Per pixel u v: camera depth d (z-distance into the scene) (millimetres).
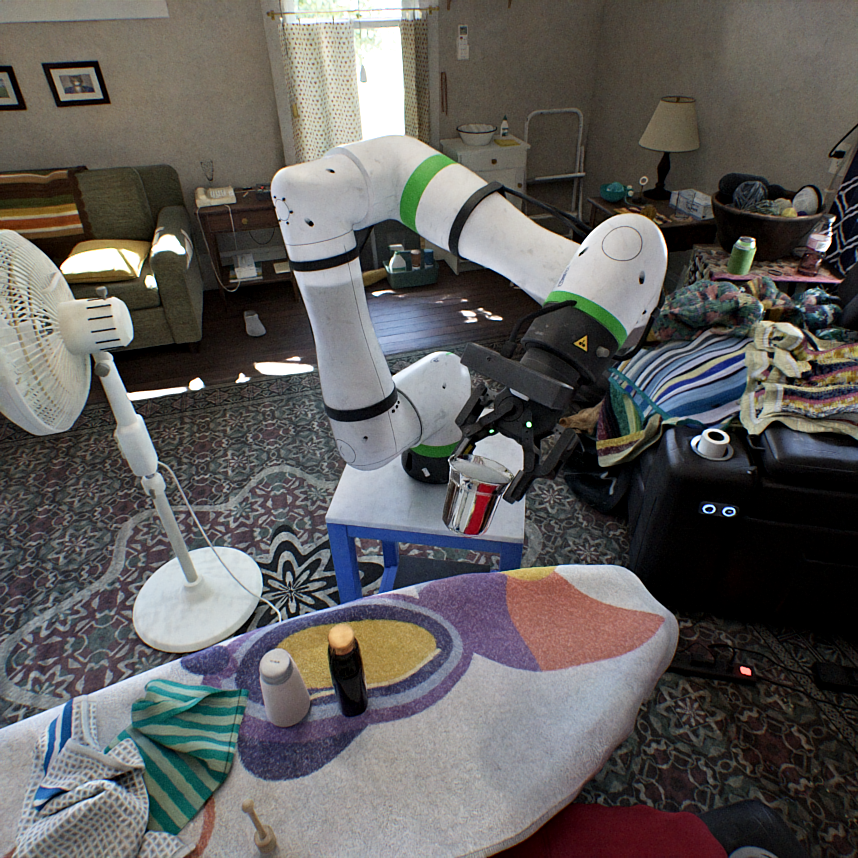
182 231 3117
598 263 659
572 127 3966
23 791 704
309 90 3305
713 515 1605
